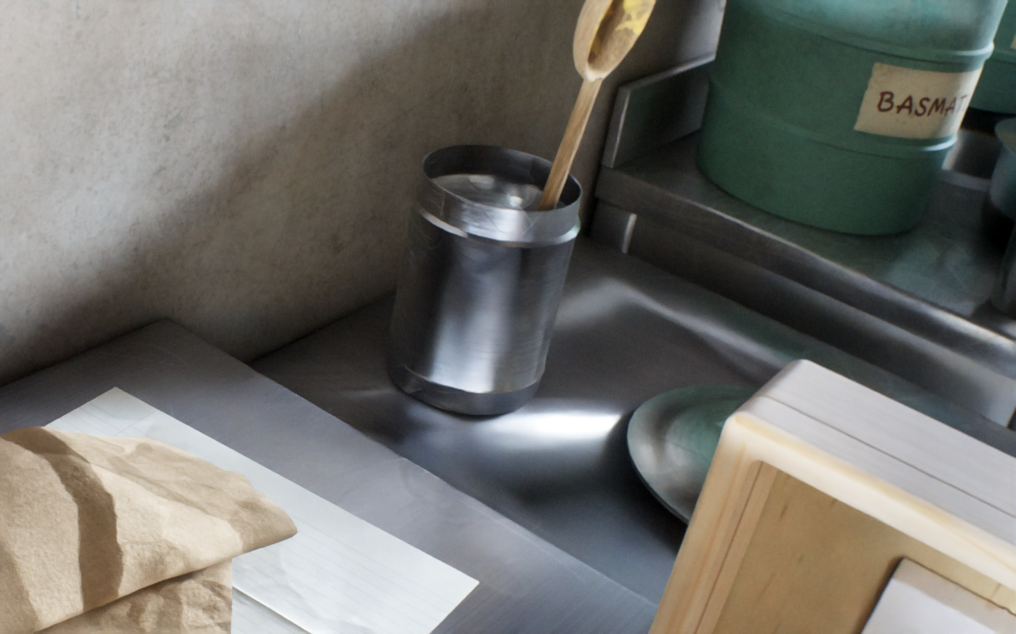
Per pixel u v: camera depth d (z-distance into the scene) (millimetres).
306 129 723
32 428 539
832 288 909
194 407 618
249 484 551
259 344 784
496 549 541
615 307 872
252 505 523
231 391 633
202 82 642
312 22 684
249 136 689
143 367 646
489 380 724
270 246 747
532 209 756
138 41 598
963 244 954
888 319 884
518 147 916
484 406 734
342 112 741
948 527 295
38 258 613
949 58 858
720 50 986
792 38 897
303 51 690
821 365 825
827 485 317
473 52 816
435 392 737
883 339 899
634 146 1030
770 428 325
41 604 464
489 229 677
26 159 580
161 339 671
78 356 651
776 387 342
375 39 733
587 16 604
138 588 486
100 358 651
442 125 827
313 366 774
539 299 702
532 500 673
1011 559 285
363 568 524
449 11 775
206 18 624
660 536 653
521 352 719
